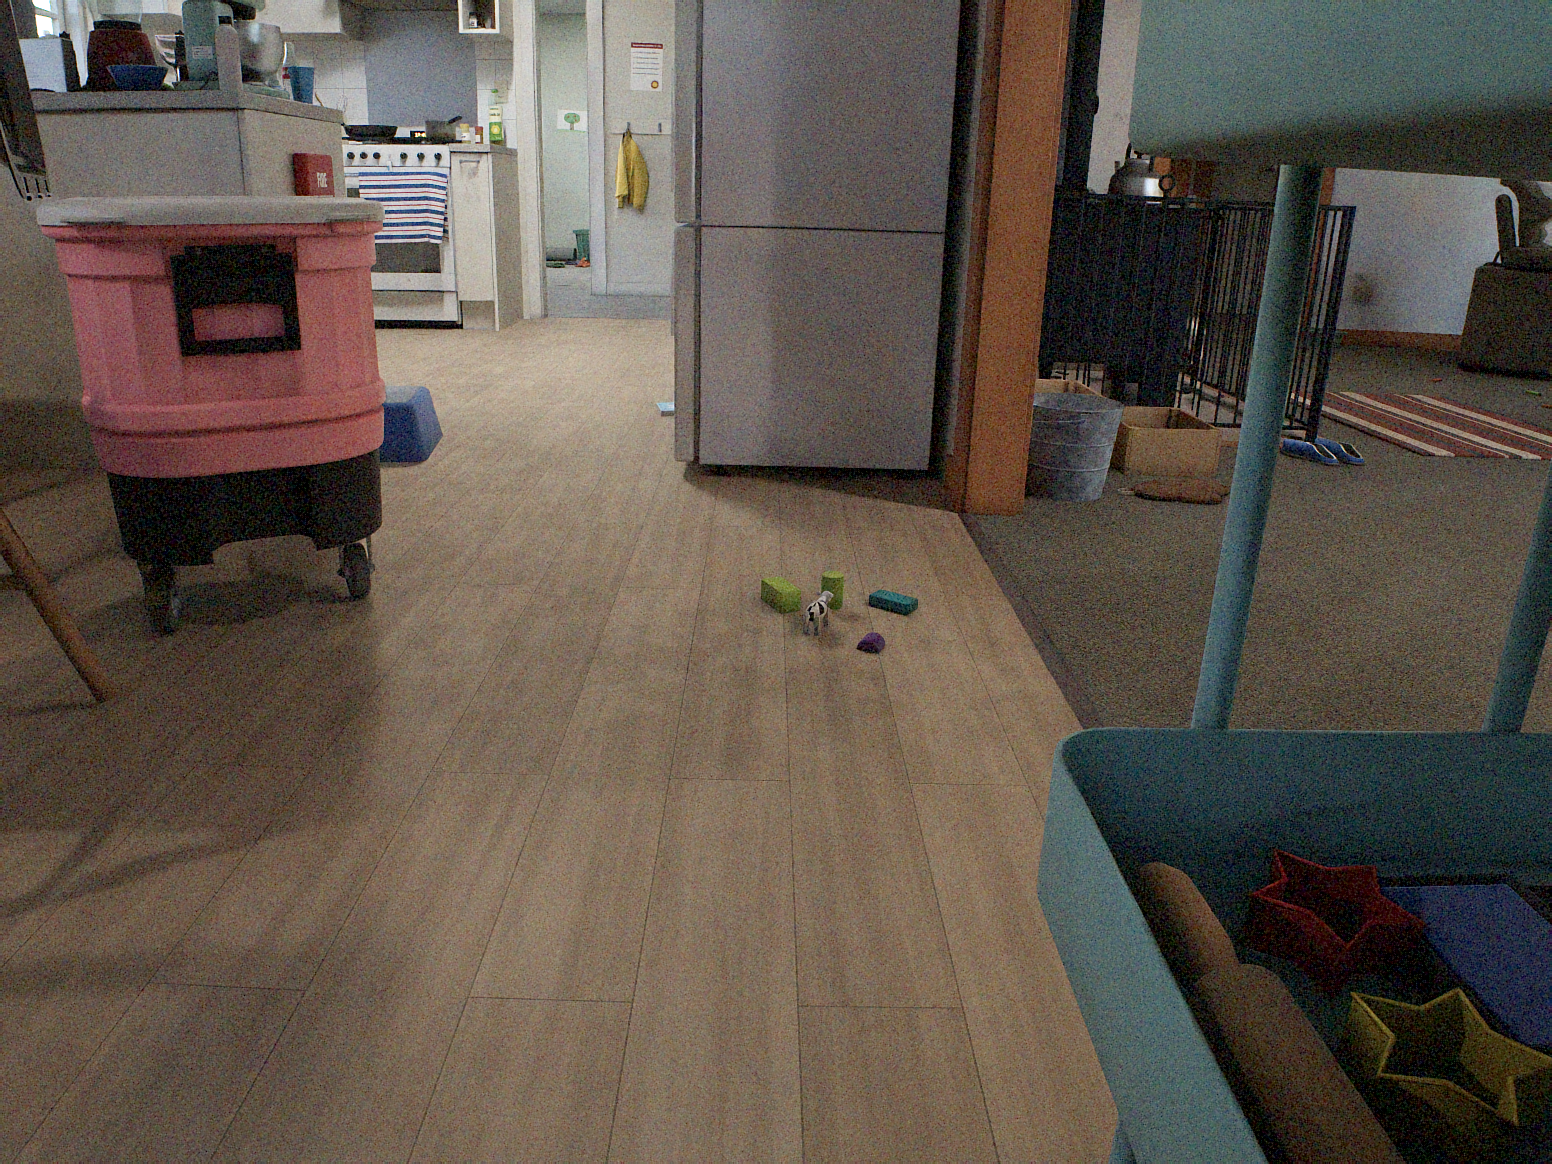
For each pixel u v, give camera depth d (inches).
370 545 74.99
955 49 97.22
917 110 98.95
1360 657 70.50
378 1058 35.69
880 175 100.84
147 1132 32.24
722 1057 36.33
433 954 40.81
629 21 278.85
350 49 223.46
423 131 227.10
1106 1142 33.17
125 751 54.49
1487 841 19.62
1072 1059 36.53
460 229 213.51
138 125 98.28
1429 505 108.67
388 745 56.12
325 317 64.94
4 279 102.78
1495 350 204.25
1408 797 19.30
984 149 90.46
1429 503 109.44
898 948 41.97
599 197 292.76
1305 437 134.14
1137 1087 13.52
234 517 67.12
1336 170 231.91
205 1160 31.41
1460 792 19.27
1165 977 12.77
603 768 54.58
